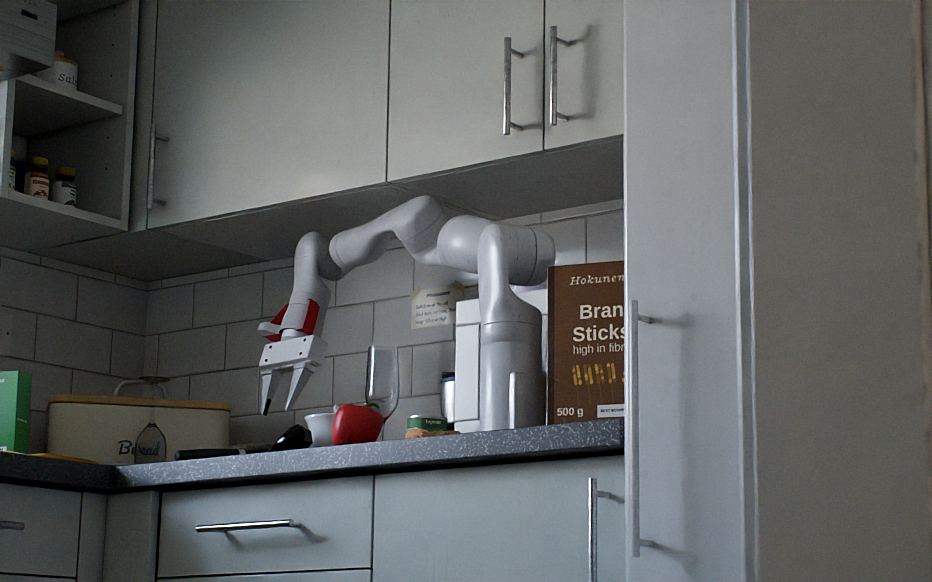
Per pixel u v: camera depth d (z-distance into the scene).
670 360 2.501
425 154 3.255
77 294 3.950
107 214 3.687
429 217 3.209
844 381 1.022
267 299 3.882
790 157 1.067
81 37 3.833
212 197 3.561
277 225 3.609
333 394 3.724
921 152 1.025
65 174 3.694
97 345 3.976
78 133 3.785
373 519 2.860
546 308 2.964
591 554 2.553
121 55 3.747
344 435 2.922
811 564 1.014
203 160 3.594
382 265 3.707
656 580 2.454
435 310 3.601
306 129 3.442
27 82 3.534
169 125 3.671
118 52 3.755
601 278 2.744
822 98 1.062
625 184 2.599
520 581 2.669
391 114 3.321
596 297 2.741
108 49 3.775
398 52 3.338
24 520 3.053
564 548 2.634
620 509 2.590
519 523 2.688
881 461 1.000
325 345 3.379
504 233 2.821
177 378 4.001
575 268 2.764
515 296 2.803
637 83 2.616
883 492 0.997
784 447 1.036
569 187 3.318
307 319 3.399
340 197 3.404
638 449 2.462
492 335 2.800
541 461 2.685
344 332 3.736
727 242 2.481
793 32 1.081
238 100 3.565
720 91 2.531
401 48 3.335
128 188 3.684
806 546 1.018
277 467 2.939
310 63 3.466
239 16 3.605
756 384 1.054
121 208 3.665
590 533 2.560
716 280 2.481
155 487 3.128
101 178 3.717
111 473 3.156
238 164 3.534
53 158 3.818
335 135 3.395
